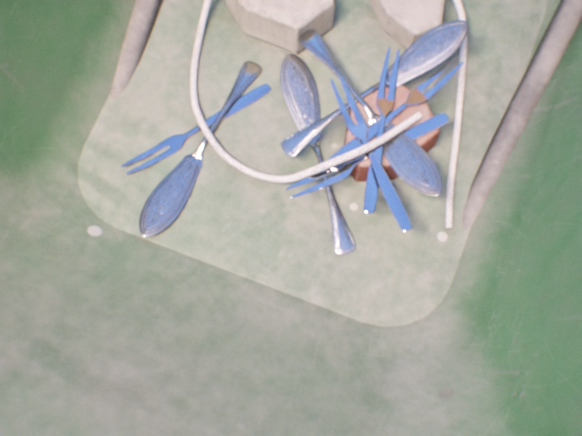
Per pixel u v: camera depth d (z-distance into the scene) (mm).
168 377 724
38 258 799
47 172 848
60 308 758
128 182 864
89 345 730
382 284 840
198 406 706
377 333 821
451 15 928
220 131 883
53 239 820
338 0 930
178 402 704
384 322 829
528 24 927
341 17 924
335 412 740
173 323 778
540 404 680
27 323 733
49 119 852
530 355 718
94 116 881
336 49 913
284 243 849
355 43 915
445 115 842
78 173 866
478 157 881
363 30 920
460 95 893
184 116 886
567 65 878
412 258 848
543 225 786
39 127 845
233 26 918
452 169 869
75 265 808
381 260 847
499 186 860
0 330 719
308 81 893
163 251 841
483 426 714
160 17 919
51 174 850
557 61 886
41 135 847
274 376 756
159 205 850
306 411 732
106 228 846
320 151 879
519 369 722
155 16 914
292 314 818
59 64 852
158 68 902
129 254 830
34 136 842
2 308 739
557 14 897
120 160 871
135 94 892
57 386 686
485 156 876
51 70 844
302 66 897
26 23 809
